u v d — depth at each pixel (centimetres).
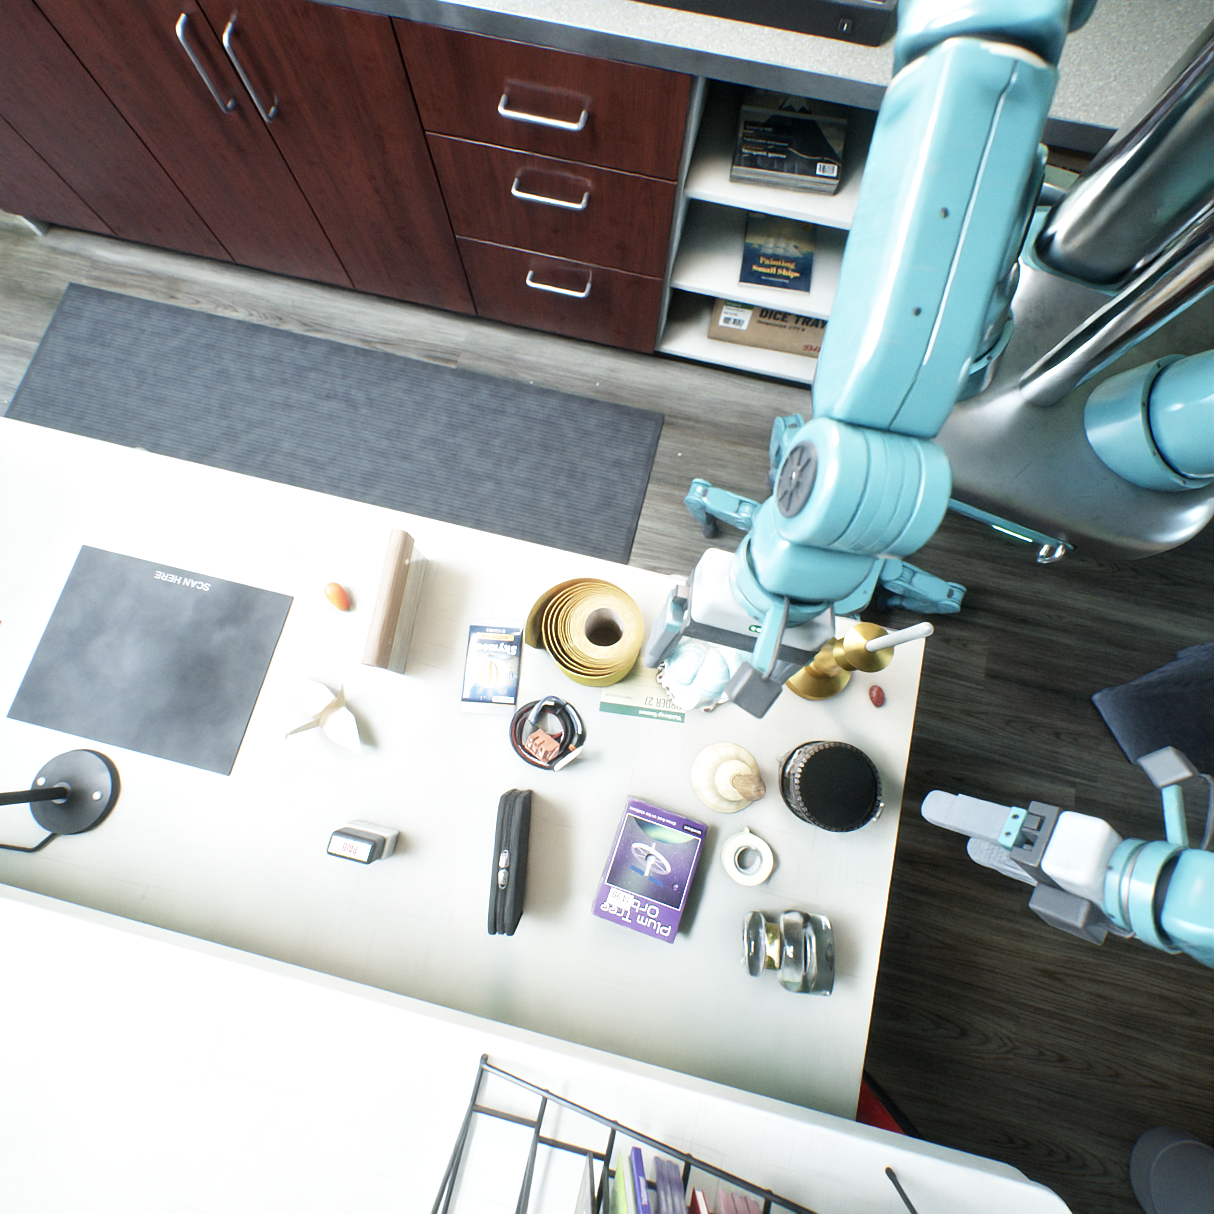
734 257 150.7
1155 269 54.6
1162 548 70.9
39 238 194.1
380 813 72.6
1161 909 38.7
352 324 187.7
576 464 177.7
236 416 180.9
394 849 71.7
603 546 172.6
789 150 120.9
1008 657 166.6
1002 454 70.8
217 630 76.8
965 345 28.8
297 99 122.0
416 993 68.6
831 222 123.2
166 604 77.5
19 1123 47.8
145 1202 46.7
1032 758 161.2
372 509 80.3
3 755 74.0
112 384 183.1
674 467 178.0
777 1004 68.4
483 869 71.3
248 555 79.1
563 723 73.3
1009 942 152.1
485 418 180.7
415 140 124.5
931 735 162.4
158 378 183.5
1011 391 72.1
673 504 175.7
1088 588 170.5
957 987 150.1
